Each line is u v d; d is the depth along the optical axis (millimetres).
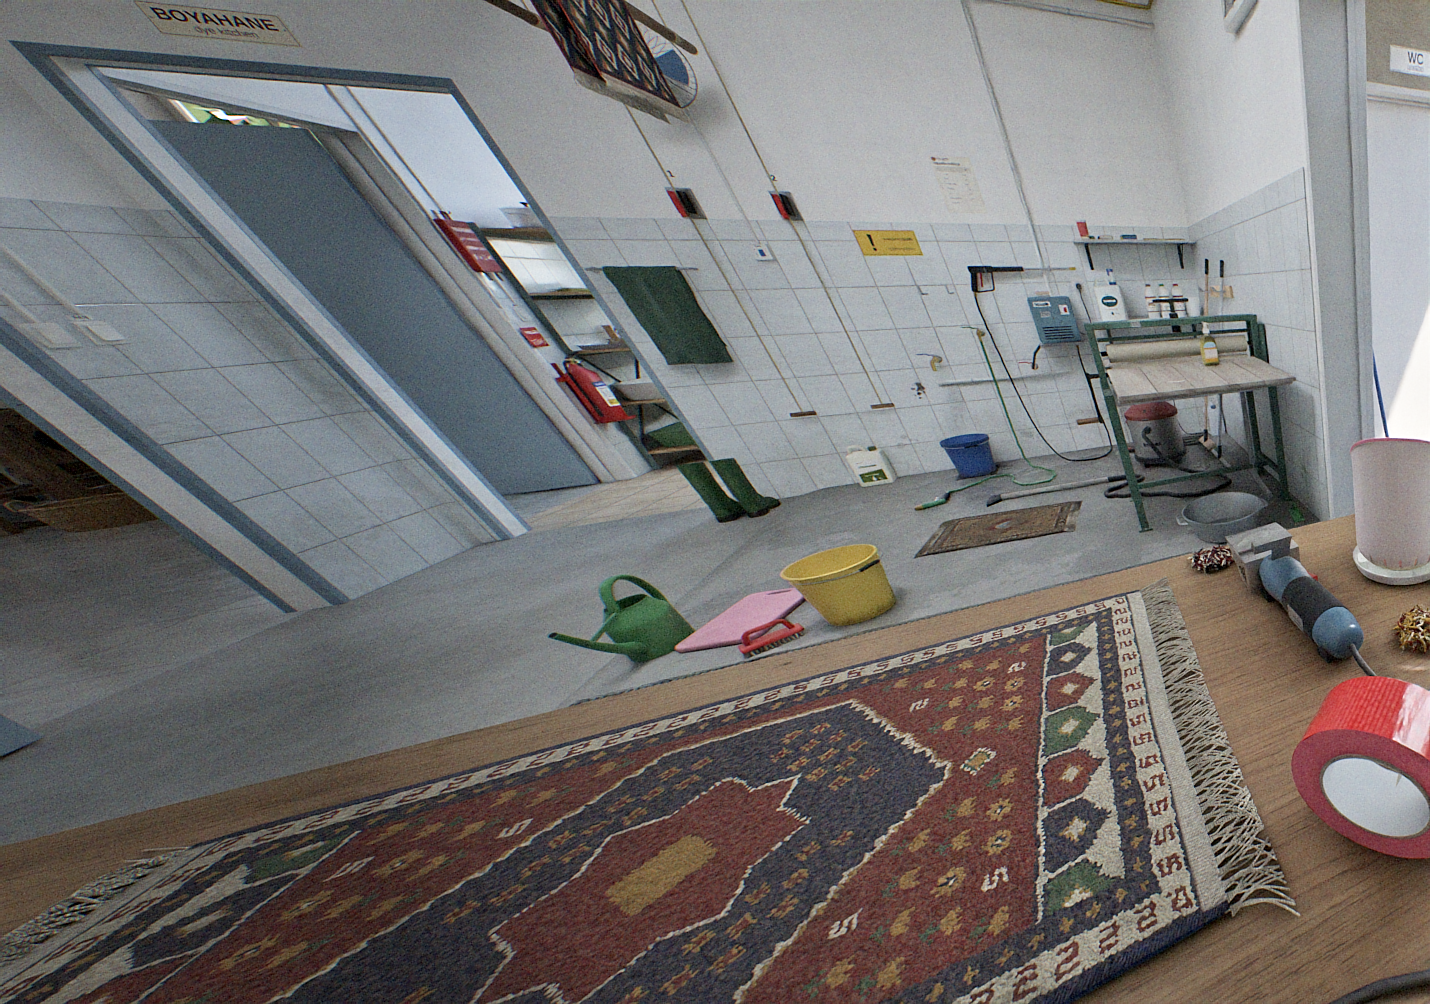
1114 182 3493
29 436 3172
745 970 305
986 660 557
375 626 2116
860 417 3362
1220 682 530
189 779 1442
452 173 3199
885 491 3335
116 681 1841
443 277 3094
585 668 1835
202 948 324
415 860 372
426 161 3080
